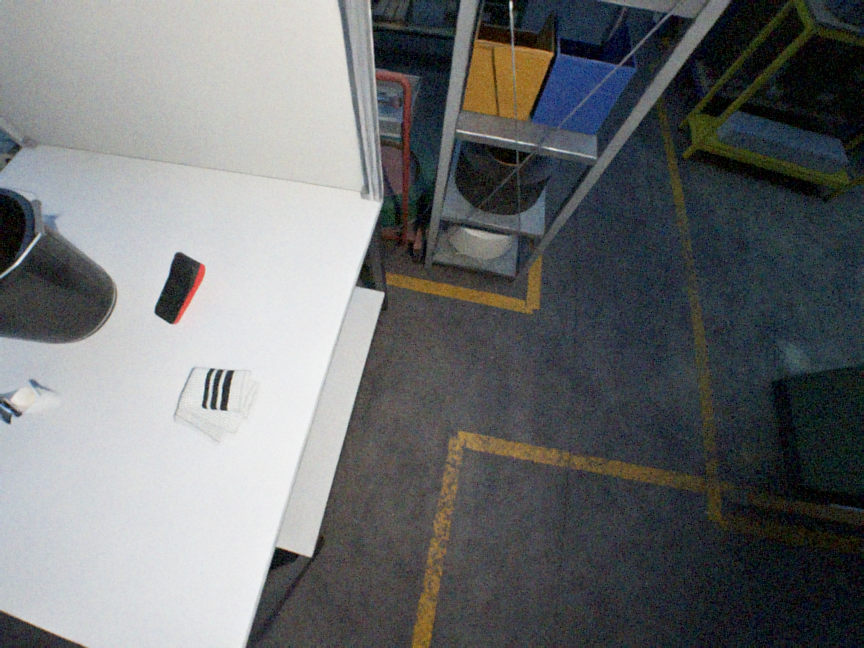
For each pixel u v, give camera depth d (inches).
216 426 25.43
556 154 35.30
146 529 23.41
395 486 52.90
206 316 29.88
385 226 62.71
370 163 29.62
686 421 56.53
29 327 23.38
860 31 48.76
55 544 22.82
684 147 82.57
